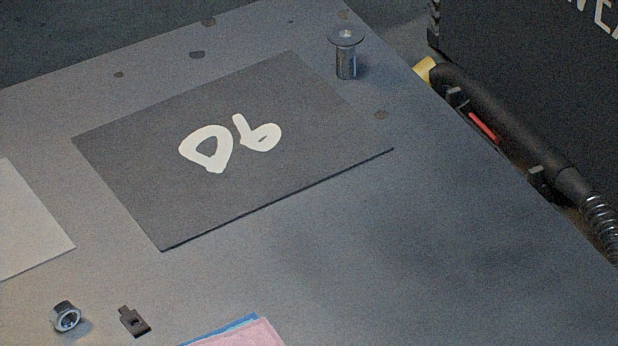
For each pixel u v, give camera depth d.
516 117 1.579
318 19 1.246
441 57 1.761
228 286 1.016
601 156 1.511
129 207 1.074
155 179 1.096
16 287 1.021
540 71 1.559
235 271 1.026
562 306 0.993
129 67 1.204
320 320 0.990
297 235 1.051
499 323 0.983
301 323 0.988
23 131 1.147
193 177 1.096
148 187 1.089
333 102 1.157
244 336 0.976
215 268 1.029
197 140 1.127
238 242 1.048
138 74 1.196
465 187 1.084
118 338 0.983
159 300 1.008
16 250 1.045
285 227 1.058
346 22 1.241
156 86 1.184
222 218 1.062
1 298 1.013
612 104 1.459
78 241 1.053
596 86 1.473
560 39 1.501
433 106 1.155
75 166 1.114
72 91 1.182
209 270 1.028
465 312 0.991
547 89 1.559
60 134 1.143
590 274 1.014
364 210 1.069
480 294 1.003
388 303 0.999
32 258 1.039
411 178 1.093
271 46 1.219
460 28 1.683
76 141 1.131
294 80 1.180
